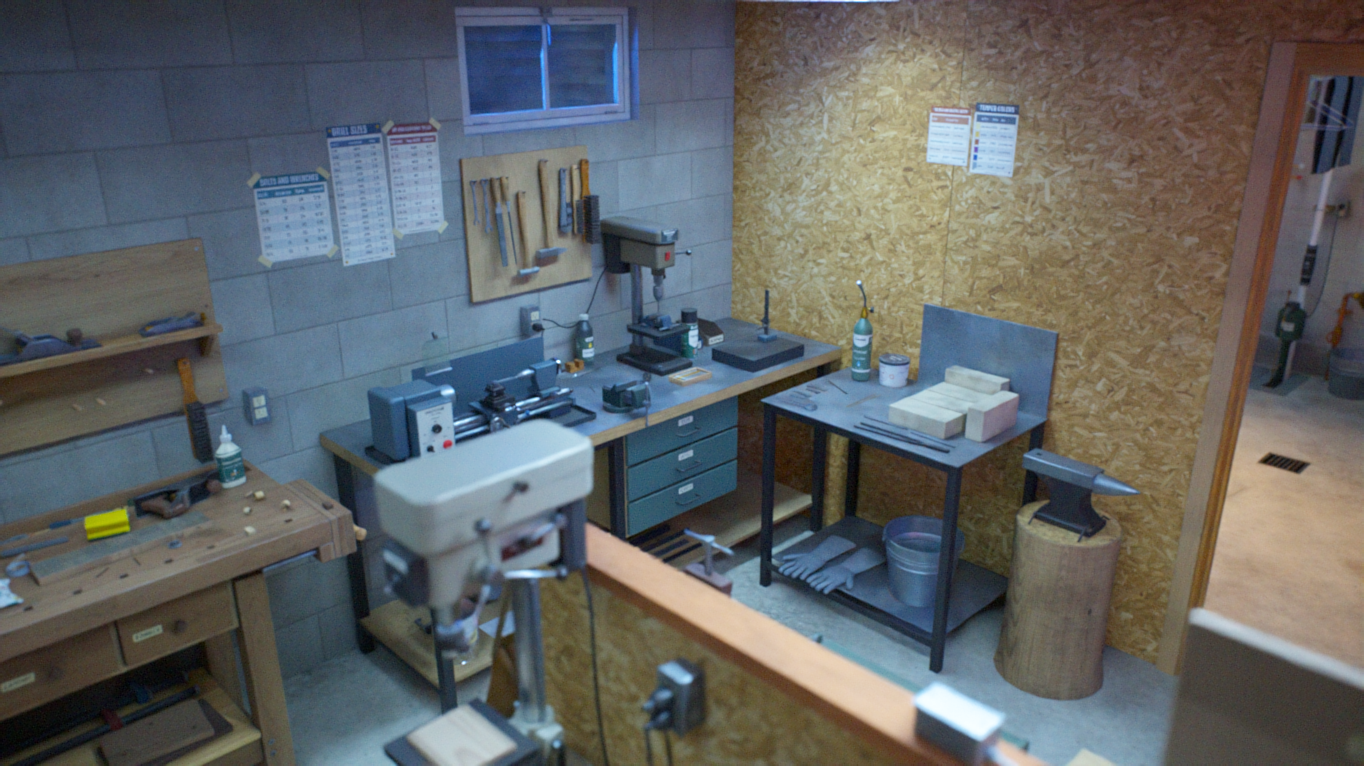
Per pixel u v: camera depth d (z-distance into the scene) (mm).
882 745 1399
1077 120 3318
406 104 3323
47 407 2797
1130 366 3396
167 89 2821
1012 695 3452
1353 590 4069
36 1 2562
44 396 2785
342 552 2871
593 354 4032
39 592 2469
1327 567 4238
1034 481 3724
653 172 4142
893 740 1381
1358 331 6236
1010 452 3809
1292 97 2865
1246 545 4413
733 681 1604
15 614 2379
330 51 3107
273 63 3000
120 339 2851
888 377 3952
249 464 3164
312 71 3085
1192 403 3279
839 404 3790
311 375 3331
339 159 3212
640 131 4040
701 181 4344
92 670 2551
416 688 3500
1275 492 4897
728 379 3875
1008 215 3576
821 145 4082
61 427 2834
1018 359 3675
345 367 3409
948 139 3668
